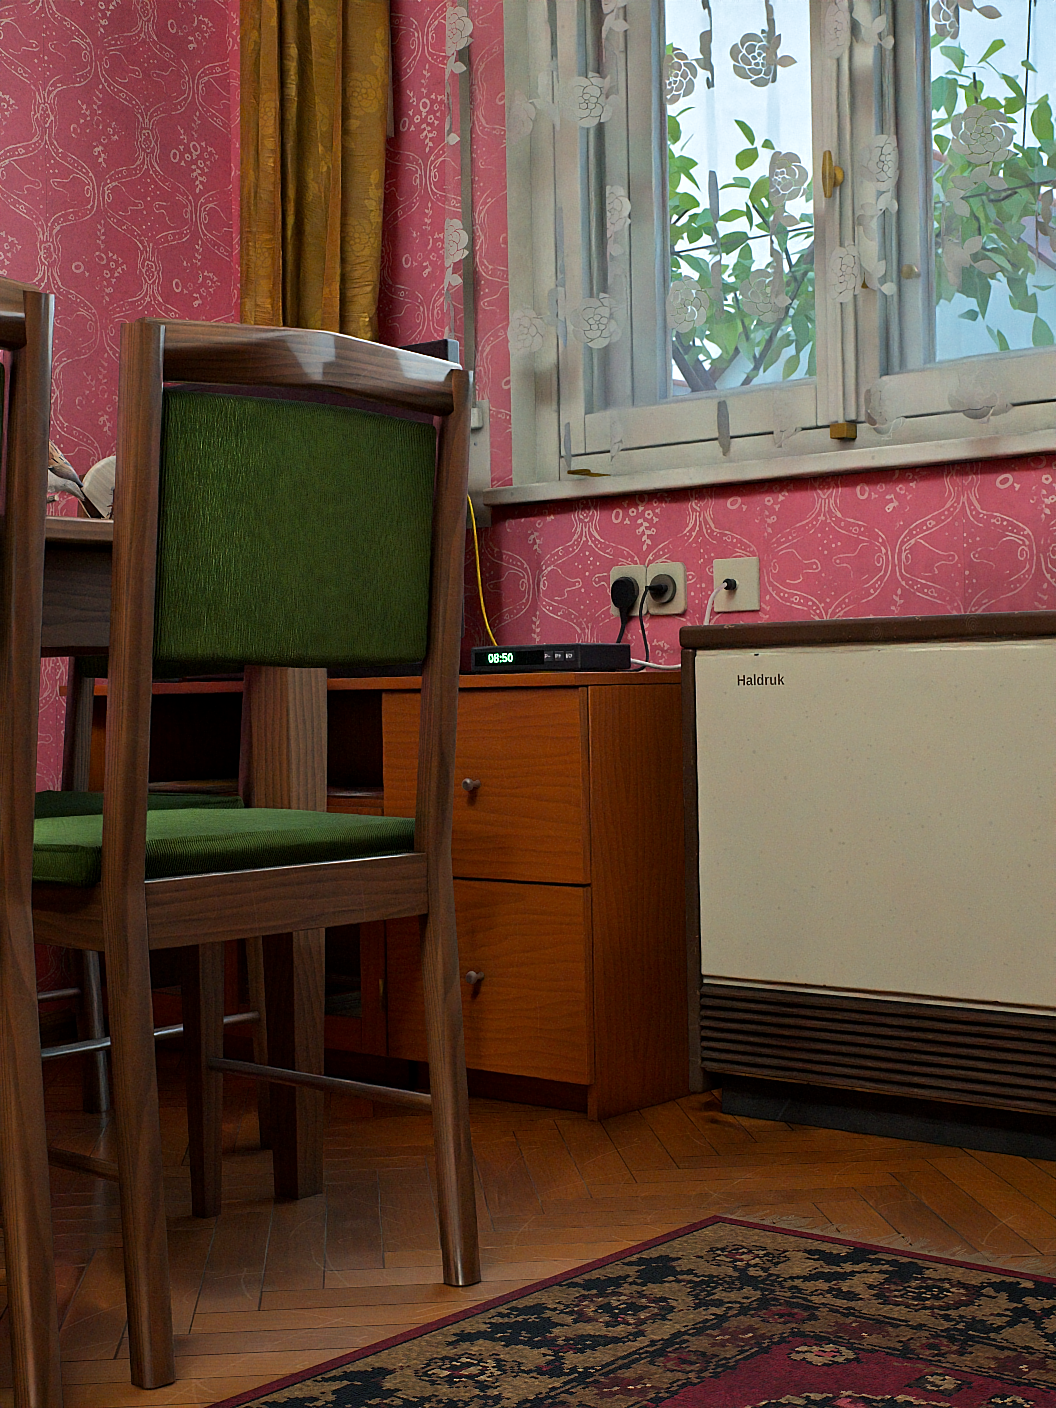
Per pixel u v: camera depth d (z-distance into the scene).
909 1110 2.523
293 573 1.794
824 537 2.919
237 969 3.094
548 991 2.695
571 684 2.650
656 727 2.784
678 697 2.825
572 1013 2.669
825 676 2.553
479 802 2.770
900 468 2.838
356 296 3.250
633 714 2.743
